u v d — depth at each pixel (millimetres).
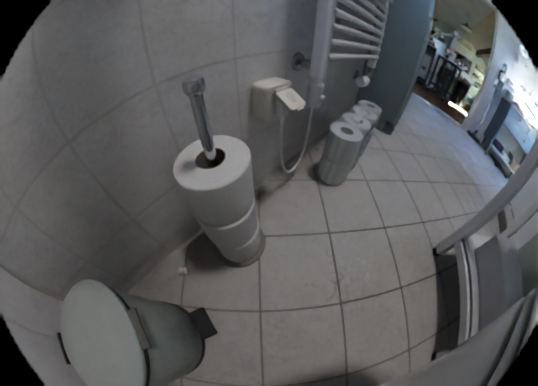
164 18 130
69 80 85
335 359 298
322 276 433
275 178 627
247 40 250
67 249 174
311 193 592
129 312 149
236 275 432
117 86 150
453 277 381
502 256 166
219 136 276
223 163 239
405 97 641
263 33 259
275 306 388
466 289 241
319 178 633
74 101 108
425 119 1117
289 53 342
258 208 555
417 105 1319
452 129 1142
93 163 178
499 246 185
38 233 110
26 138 58
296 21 281
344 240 493
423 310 340
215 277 425
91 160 173
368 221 530
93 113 142
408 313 345
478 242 300
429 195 603
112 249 273
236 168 233
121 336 117
